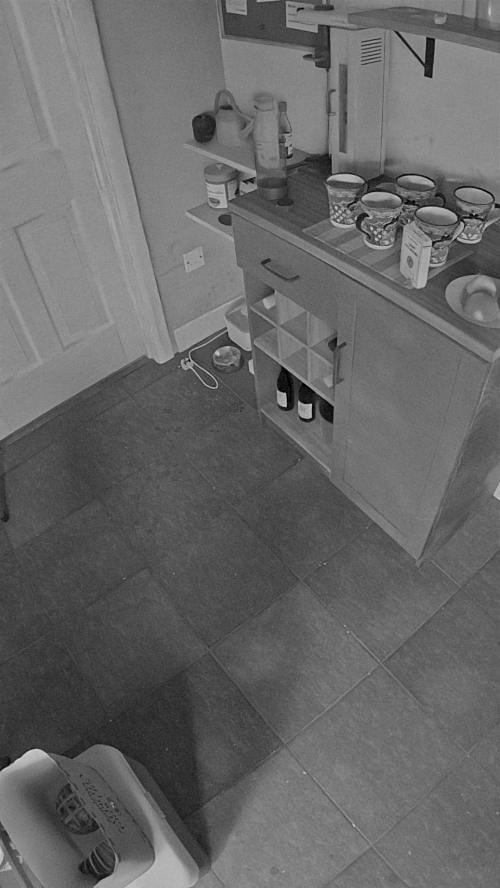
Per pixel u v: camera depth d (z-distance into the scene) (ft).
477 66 3.177
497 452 4.528
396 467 4.547
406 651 4.764
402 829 3.782
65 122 4.984
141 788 3.466
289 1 4.043
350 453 5.095
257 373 6.017
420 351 3.520
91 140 5.183
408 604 5.055
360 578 5.293
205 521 5.906
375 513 5.276
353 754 4.240
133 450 6.643
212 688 4.753
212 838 3.905
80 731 4.576
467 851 3.579
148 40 4.674
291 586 5.325
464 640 4.748
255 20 4.501
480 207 3.399
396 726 4.345
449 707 4.377
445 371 3.416
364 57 3.475
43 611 5.390
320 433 6.107
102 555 5.759
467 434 3.616
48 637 5.203
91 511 6.135
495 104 3.258
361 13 3.059
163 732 4.527
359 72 3.543
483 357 3.051
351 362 4.247
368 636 4.906
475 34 2.535
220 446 6.541
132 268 6.373
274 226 4.076
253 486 6.130
